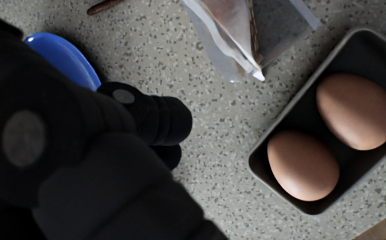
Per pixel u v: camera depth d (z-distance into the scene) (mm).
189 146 273
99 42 273
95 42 275
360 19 195
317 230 255
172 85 261
